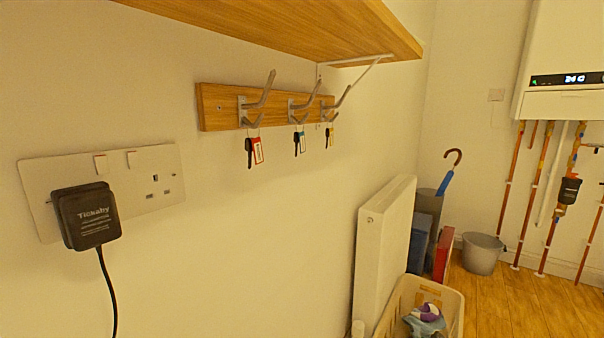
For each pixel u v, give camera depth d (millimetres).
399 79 1203
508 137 1623
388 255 987
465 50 1660
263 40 397
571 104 1226
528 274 1633
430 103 1849
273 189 518
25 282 232
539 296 1441
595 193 1444
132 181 287
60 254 250
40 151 228
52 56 226
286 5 264
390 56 500
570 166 1425
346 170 824
